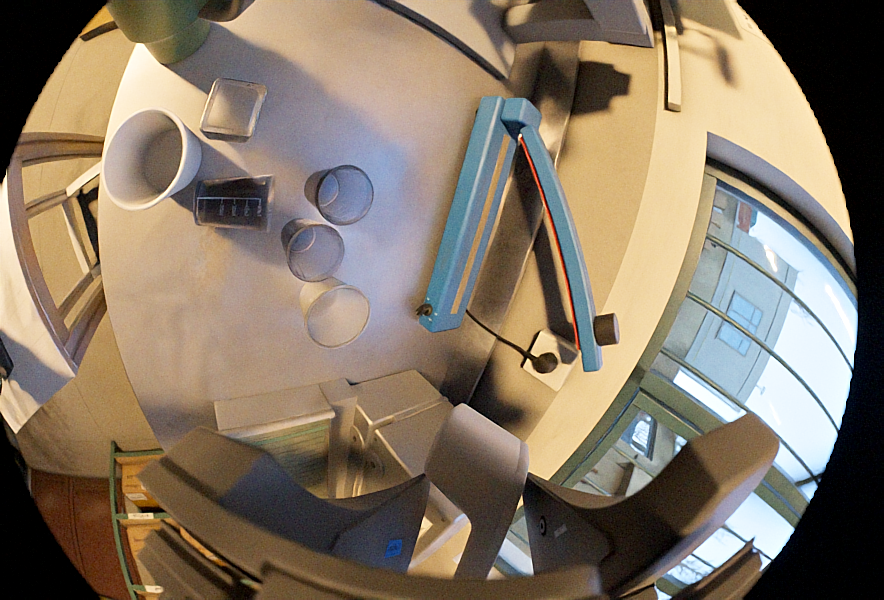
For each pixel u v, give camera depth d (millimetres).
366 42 218
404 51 250
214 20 67
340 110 254
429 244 441
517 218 493
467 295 487
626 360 364
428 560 820
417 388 512
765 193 156
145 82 92
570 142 400
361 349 452
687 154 237
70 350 126
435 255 462
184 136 101
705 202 280
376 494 74
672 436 338
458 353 633
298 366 383
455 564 694
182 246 211
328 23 178
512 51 314
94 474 491
